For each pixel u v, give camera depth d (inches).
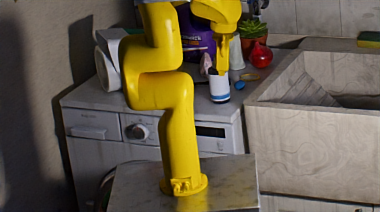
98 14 122.91
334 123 97.28
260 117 101.00
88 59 120.96
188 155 89.44
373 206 100.63
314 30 120.22
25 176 108.68
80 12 118.91
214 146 103.75
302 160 100.54
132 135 108.33
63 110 111.76
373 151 96.39
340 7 117.63
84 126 111.11
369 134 95.92
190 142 89.32
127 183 93.58
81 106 110.41
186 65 118.74
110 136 109.83
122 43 86.53
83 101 110.42
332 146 98.32
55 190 114.52
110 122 109.15
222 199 88.36
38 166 111.11
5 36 104.68
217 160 96.62
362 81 113.74
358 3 116.39
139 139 107.01
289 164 101.44
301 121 98.94
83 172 113.80
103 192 110.91
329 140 98.24
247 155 97.01
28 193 109.26
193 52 118.57
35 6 109.88
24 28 107.98
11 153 106.11
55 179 114.49
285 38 122.73
